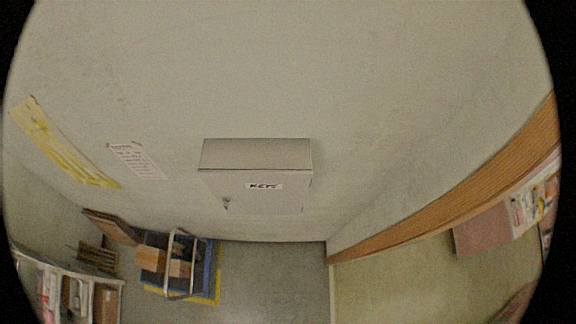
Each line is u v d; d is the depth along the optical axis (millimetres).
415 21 208
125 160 534
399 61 269
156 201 875
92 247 1397
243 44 262
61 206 1067
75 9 149
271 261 1673
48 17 128
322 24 235
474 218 1325
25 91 218
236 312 1442
